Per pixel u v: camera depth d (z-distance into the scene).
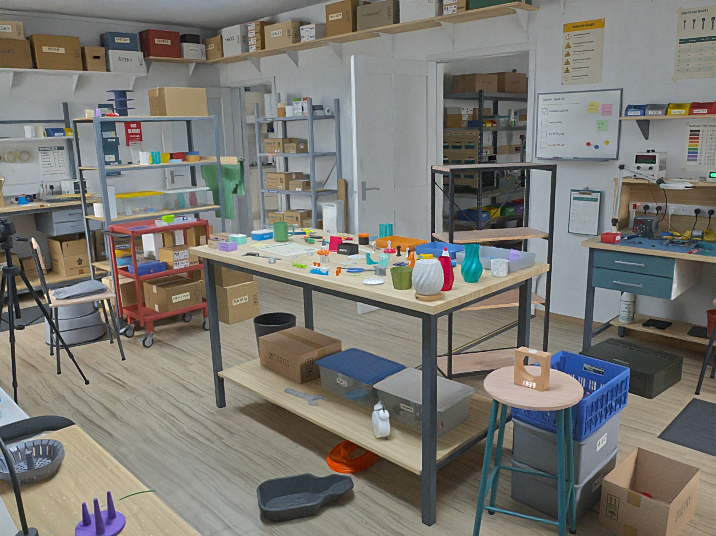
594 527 2.186
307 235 3.323
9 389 3.535
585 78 4.054
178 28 6.684
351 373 2.744
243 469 2.639
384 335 4.317
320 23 5.782
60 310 4.239
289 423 3.049
